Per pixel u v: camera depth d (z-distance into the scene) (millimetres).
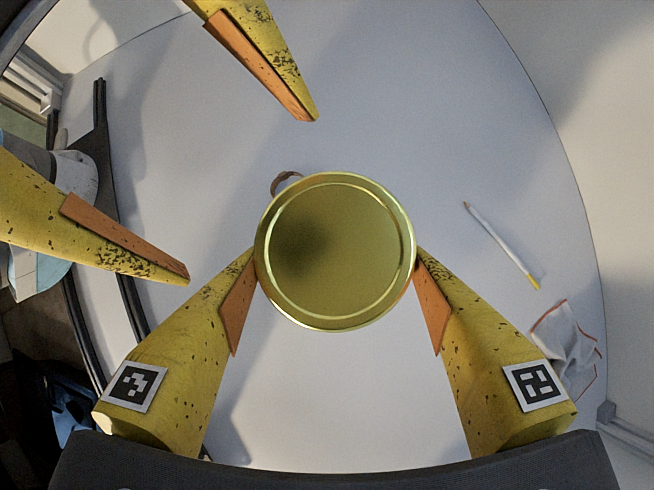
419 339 400
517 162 420
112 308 385
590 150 363
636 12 144
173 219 396
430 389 397
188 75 407
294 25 418
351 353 396
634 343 332
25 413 882
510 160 419
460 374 80
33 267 193
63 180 299
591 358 392
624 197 318
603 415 381
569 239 418
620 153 299
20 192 55
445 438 393
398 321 400
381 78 417
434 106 418
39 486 713
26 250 174
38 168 249
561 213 419
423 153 413
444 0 435
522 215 415
